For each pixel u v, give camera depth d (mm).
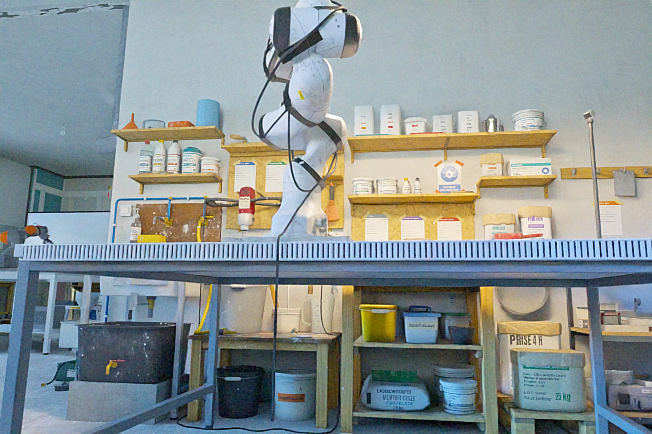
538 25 3169
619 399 2380
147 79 3520
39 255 1265
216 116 3253
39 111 5984
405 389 2406
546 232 2790
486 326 2354
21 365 1275
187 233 3254
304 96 1152
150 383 2513
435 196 2887
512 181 2901
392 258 1080
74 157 7979
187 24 3550
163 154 3282
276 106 3338
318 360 2499
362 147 3117
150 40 3573
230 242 1162
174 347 2710
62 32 4168
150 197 3358
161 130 3228
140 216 3325
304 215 1232
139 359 2528
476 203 3032
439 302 2963
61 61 4689
